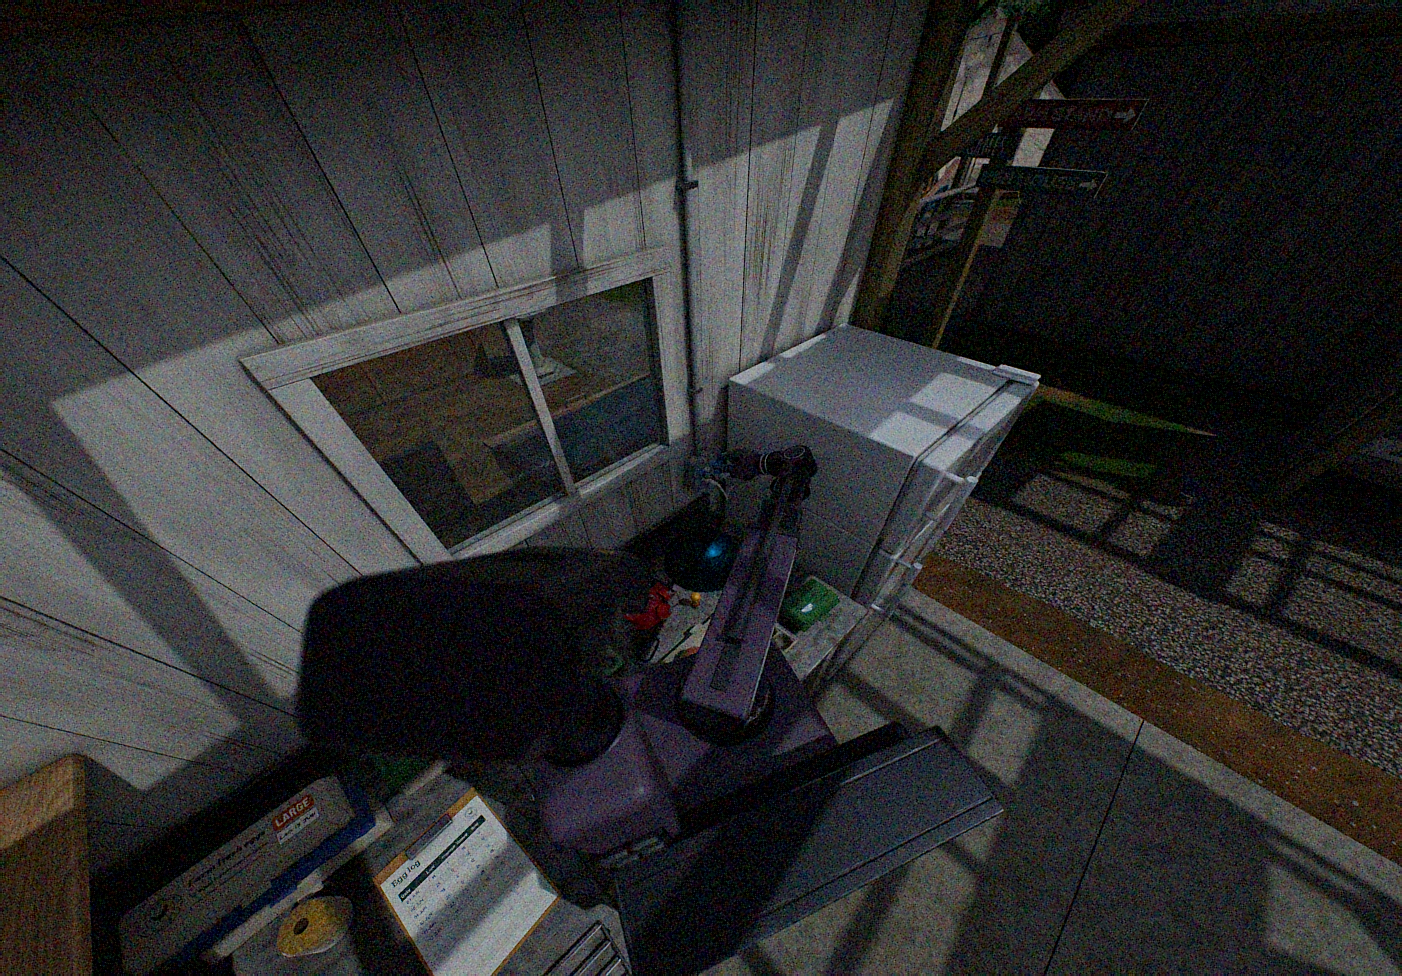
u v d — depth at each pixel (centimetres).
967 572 241.5
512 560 23.5
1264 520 263.8
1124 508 273.5
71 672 64.5
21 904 56.7
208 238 50.9
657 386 113.6
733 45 78.3
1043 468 302.4
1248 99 292.7
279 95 48.7
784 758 69.4
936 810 52.5
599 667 20.3
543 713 16.5
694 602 131.7
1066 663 203.4
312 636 17.3
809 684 173.4
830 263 132.7
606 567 25.8
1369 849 152.9
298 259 56.7
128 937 69.6
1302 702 188.7
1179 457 307.5
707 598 136.1
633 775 32.6
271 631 81.1
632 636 127.4
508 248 72.1
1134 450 314.6
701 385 123.9
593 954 81.2
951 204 588.6
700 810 64.1
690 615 131.9
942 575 240.5
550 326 498.4
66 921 55.4
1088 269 392.2
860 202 126.1
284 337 60.0
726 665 65.0
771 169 98.7
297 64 48.2
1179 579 235.0
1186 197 333.0
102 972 76.8
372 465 75.1
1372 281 299.8
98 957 77.8
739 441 140.0
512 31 58.2
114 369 51.5
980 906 144.7
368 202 58.0
